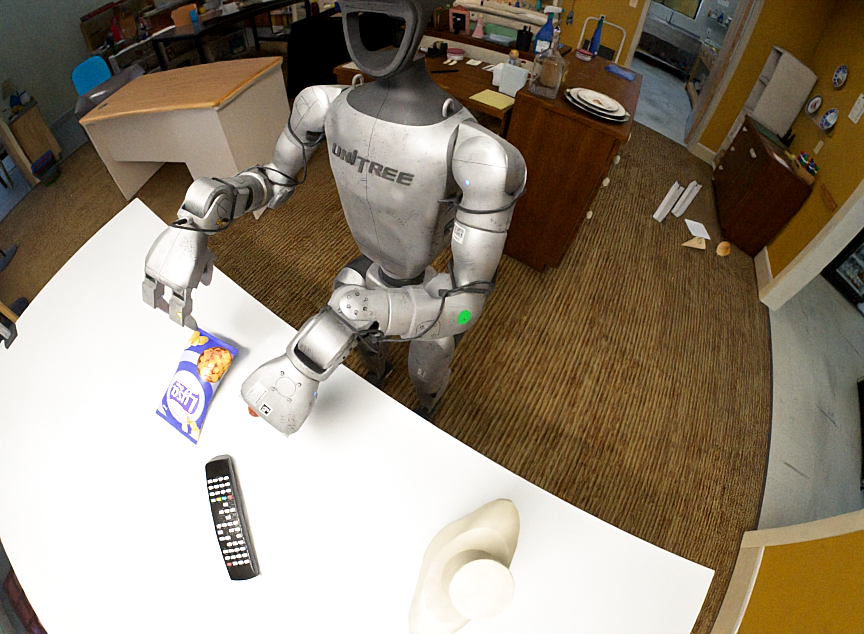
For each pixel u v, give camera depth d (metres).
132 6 3.104
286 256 1.694
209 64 1.552
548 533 0.419
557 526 0.424
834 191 1.055
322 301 1.552
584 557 0.394
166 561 0.349
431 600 0.231
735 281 1.762
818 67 1.137
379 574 0.384
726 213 1.915
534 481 1.151
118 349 0.540
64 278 0.630
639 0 1.967
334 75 2.463
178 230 0.369
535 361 1.427
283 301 1.544
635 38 2.260
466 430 1.259
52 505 0.341
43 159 2.192
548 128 1.130
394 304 0.395
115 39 2.451
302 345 0.350
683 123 3.162
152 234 0.715
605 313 1.576
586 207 1.281
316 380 0.369
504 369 1.403
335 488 0.450
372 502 0.442
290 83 2.567
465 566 0.216
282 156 0.507
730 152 2.084
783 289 1.505
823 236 1.124
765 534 0.800
